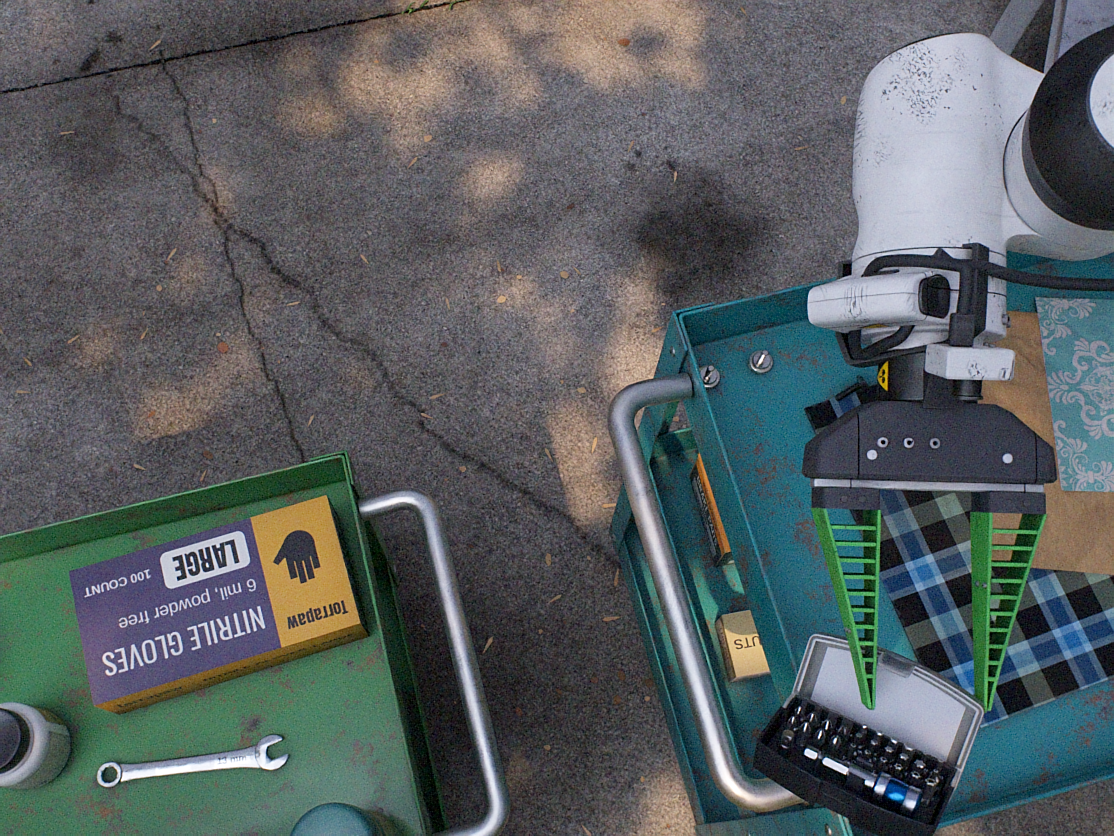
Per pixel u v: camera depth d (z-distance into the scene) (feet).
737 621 3.879
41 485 5.647
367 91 6.454
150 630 3.469
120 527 3.746
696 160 6.345
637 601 4.890
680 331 3.049
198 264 6.070
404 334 5.958
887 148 2.256
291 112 6.398
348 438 5.761
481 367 5.905
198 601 3.501
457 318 5.995
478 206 6.221
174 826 3.505
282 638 3.469
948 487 2.293
